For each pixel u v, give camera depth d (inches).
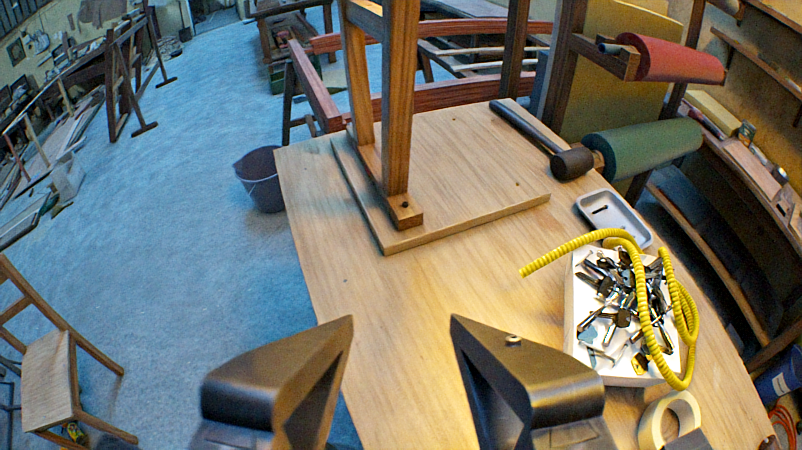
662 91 40.29
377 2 186.05
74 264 62.36
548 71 36.04
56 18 114.27
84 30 140.33
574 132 39.18
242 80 122.68
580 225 23.79
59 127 127.65
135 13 93.29
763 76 34.36
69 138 109.32
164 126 103.85
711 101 50.18
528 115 34.09
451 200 24.23
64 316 51.87
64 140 111.10
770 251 44.86
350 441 42.59
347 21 20.31
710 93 53.18
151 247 66.14
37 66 126.53
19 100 117.77
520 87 53.38
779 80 27.32
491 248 22.61
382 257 22.32
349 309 19.90
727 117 45.86
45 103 134.00
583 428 2.39
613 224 23.70
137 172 86.12
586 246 18.42
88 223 72.35
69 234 69.71
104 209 75.84
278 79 114.08
